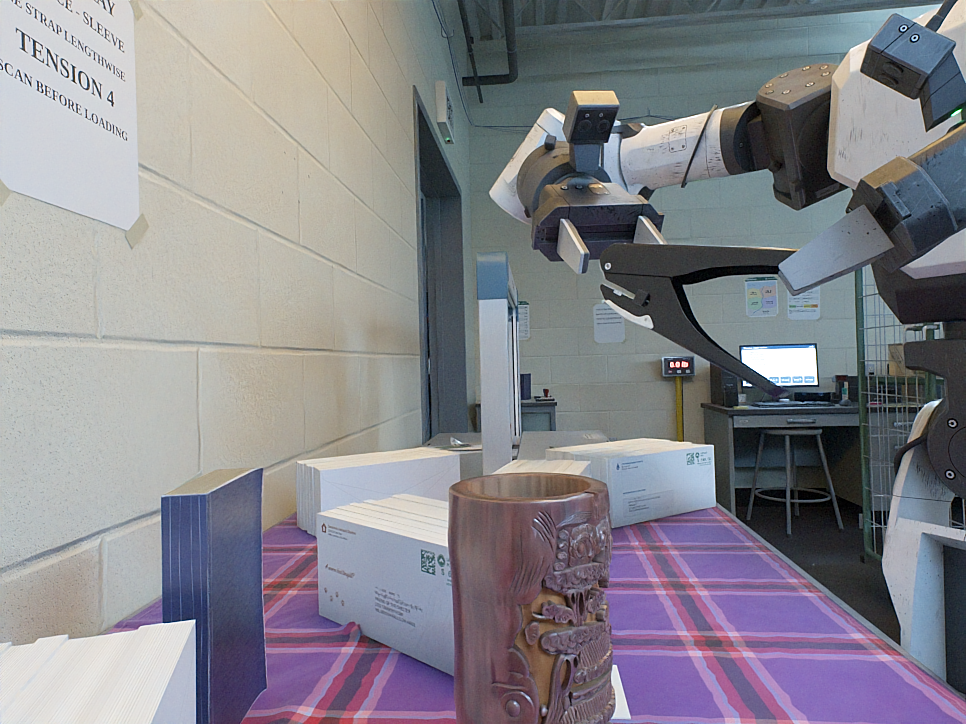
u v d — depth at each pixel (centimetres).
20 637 60.3
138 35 80.5
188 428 88.6
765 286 475.2
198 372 91.5
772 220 475.2
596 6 457.4
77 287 68.3
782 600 71.7
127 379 75.9
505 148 490.7
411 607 59.5
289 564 89.0
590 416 484.8
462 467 167.3
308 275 136.5
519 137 489.9
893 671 55.7
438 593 56.9
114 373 73.7
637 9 463.2
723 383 432.3
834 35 472.5
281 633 66.2
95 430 70.4
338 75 162.5
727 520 106.6
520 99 490.0
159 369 82.3
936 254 64.7
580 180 66.2
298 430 128.5
